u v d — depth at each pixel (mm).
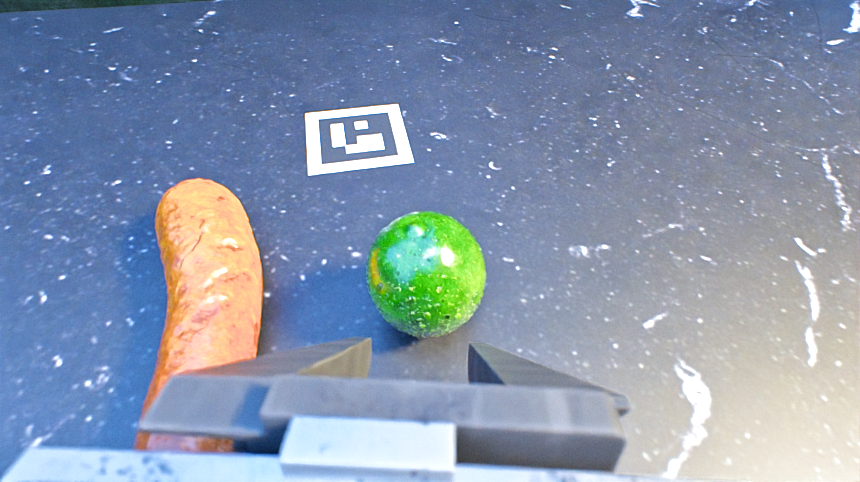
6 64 404
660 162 335
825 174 330
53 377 222
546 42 452
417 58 428
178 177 315
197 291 207
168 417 68
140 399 215
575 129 360
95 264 266
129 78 394
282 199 303
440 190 312
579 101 386
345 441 60
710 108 382
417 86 396
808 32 474
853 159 341
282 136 347
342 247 277
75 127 348
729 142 352
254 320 216
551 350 235
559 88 398
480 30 467
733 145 350
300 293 255
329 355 107
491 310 250
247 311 214
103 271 262
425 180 318
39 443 202
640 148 346
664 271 270
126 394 217
